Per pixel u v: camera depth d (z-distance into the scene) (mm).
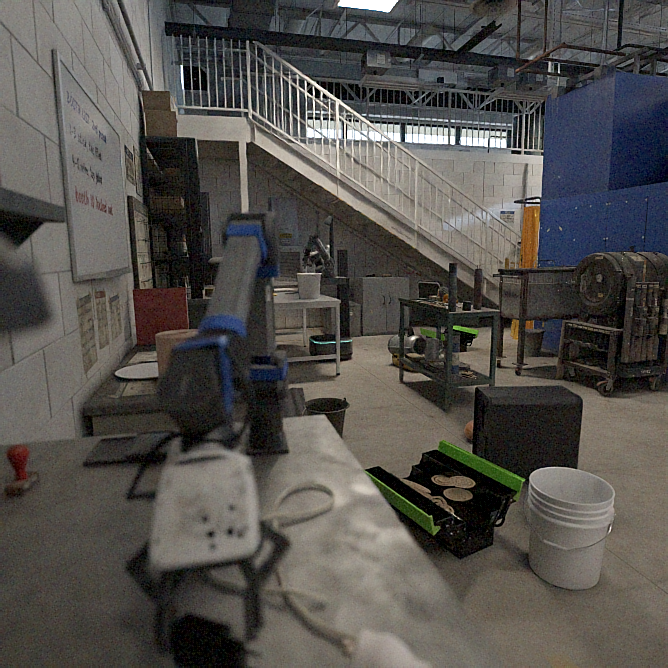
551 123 5528
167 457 844
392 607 482
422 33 7904
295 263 7453
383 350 6069
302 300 4770
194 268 3614
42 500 701
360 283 7085
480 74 10366
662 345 4124
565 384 4419
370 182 7832
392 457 2906
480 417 2668
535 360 5402
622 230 4645
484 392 2547
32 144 1270
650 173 4897
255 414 852
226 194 7286
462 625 456
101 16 2230
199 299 3641
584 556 1697
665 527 2108
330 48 6210
